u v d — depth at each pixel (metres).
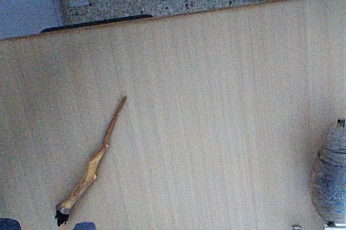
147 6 0.959
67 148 0.282
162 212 0.294
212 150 0.277
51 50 0.261
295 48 0.252
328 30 0.248
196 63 0.259
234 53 0.255
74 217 0.300
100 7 0.966
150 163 0.282
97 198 0.294
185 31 0.253
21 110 0.275
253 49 0.254
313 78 0.257
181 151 0.278
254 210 0.289
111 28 0.255
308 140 0.270
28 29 0.831
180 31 0.253
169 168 0.283
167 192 0.289
